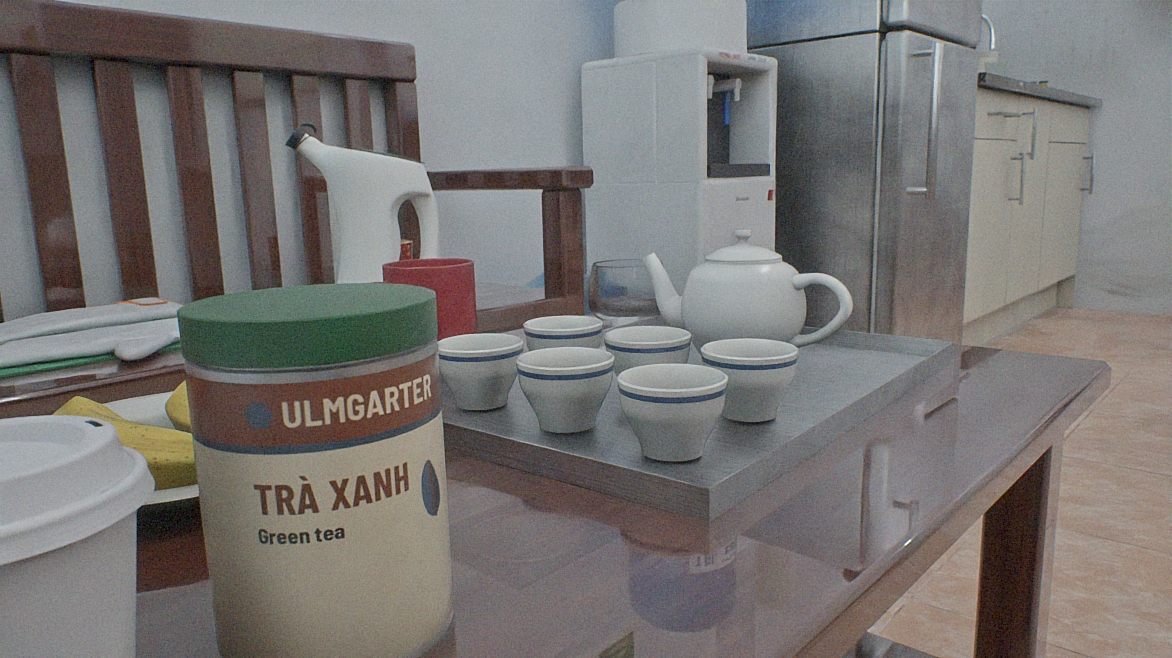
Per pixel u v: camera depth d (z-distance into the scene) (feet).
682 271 5.678
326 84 4.756
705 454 1.624
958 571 4.164
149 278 4.027
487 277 5.826
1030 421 1.797
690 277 2.348
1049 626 3.648
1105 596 3.887
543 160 6.117
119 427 1.482
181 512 1.423
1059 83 11.336
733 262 2.265
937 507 1.360
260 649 0.910
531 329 2.156
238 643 0.924
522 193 5.993
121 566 0.769
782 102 6.551
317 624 0.899
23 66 3.556
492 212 5.798
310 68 4.478
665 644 0.984
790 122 6.531
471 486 1.506
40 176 3.644
